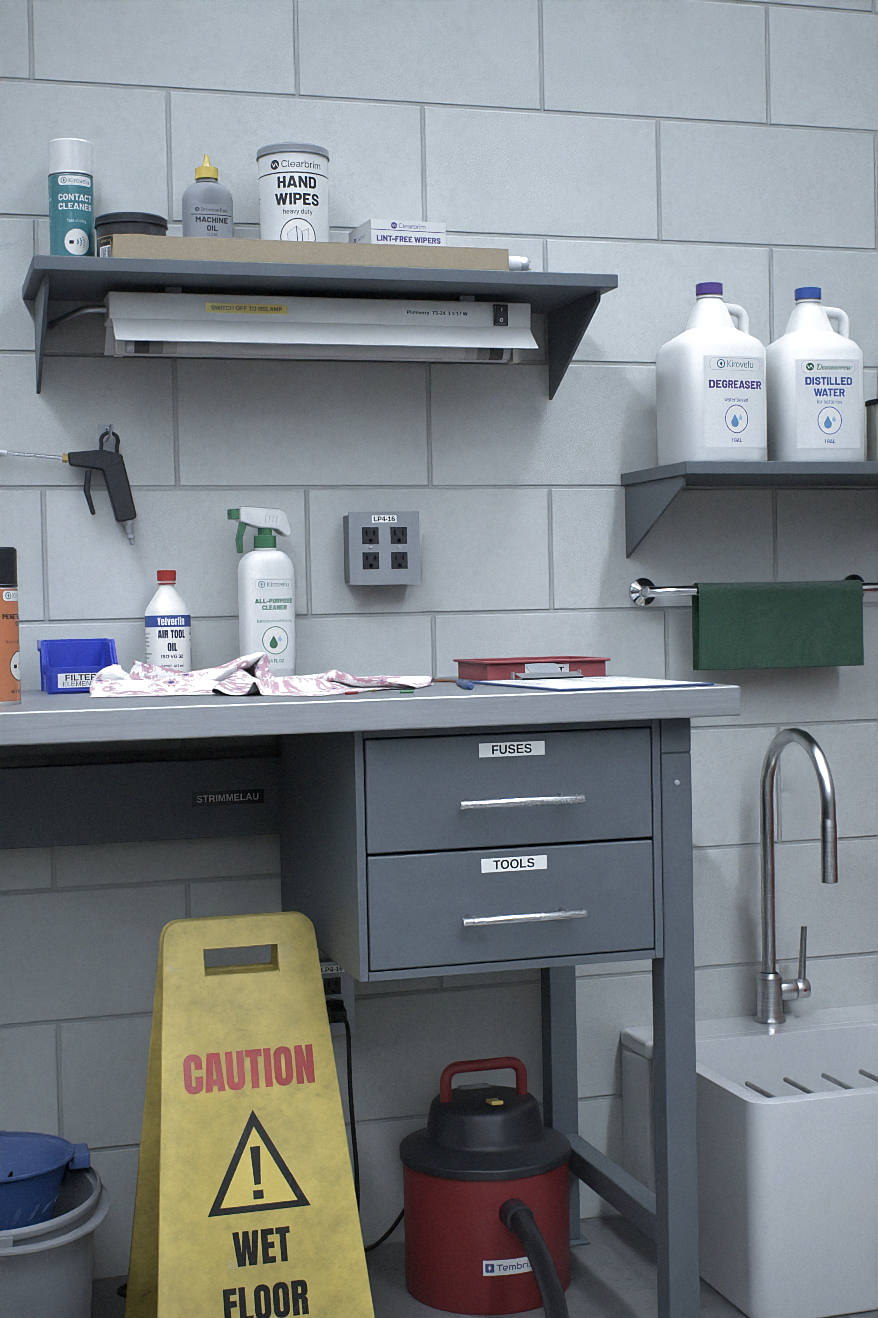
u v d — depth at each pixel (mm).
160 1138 2332
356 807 2278
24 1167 2534
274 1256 2332
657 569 2989
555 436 2932
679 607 3002
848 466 2794
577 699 2314
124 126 2725
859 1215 2561
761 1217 2528
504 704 2286
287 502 2810
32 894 2714
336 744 2371
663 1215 2439
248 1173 2349
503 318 2723
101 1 2711
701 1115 2684
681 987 2419
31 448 2698
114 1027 2754
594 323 2947
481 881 2325
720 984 3040
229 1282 2310
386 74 2838
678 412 2805
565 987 2859
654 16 2963
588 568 2954
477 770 2320
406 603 2868
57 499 2711
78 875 2733
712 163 2999
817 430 2840
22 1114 2718
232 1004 2397
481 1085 2757
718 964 3038
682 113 2982
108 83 2717
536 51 2907
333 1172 2379
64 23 2696
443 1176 2594
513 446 2913
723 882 3037
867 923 3116
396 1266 2792
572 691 2317
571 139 2928
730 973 3045
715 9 2994
